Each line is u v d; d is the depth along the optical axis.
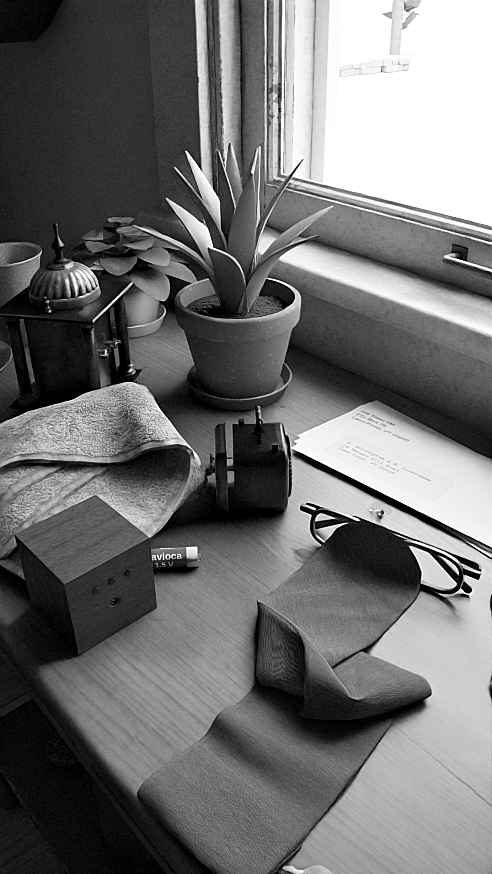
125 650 0.462
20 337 0.671
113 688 0.438
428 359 0.715
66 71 1.059
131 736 0.409
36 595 0.479
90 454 0.560
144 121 0.957
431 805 0.371
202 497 0.598
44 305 0.643
